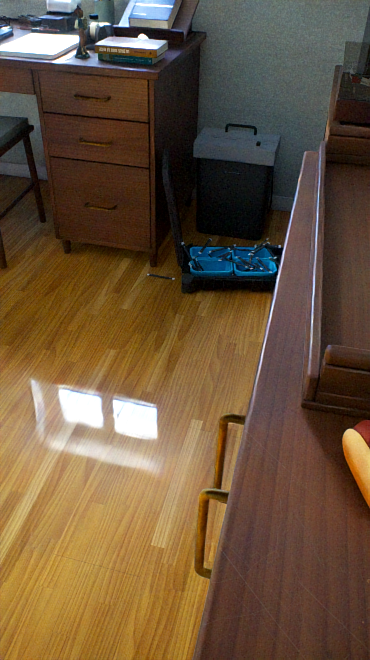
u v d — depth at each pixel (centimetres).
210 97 238.0
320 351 44.4
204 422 153.4
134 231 206.4
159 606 113.1
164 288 205.9
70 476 138.0
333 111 159.6
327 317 48.1
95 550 122.5
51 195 206.2
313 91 226.2
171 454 144.2
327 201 67.0
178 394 161.8
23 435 148.2
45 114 187.0
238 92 233.8
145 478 138.0
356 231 61.0
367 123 145.3
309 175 75.4
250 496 34.4
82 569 119.0
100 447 145.5
